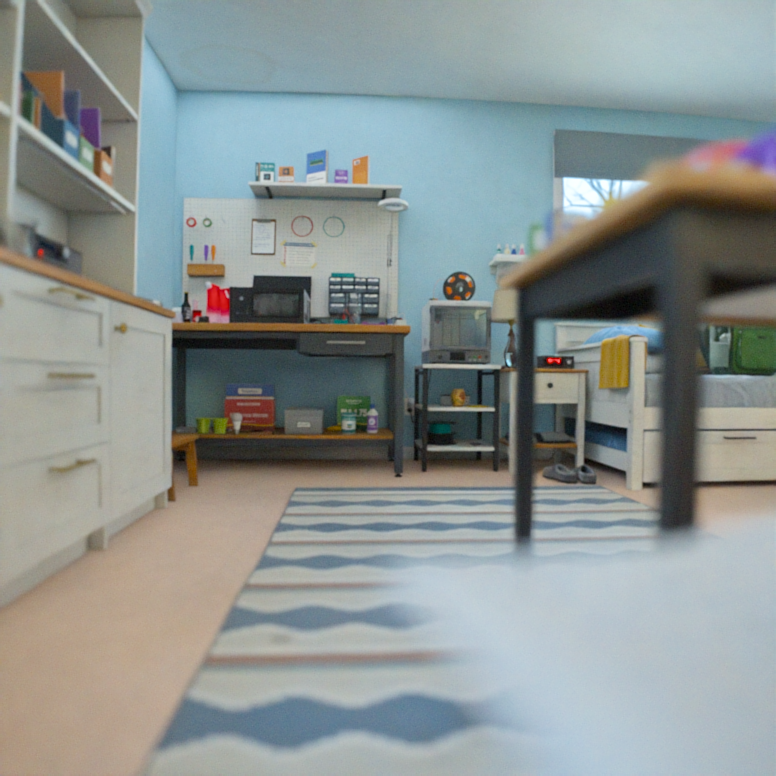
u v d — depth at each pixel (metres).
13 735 0.732
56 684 0.870
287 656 0.983
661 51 2.914
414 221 3.512
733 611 0.237
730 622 0.225
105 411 1.557
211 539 1.719
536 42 2.883
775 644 0.207
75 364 1.416
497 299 3.217
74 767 0.677
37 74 1.579
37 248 1.428
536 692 0.158
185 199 3.394
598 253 0.734
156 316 1.960
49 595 1.236
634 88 3.318
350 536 1.760
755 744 0.136
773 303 0.903
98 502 1.528
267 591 1.291
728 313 1.050
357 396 3.311
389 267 3.482
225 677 0.906
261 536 1.763
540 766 0.139
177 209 3.415
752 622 0.226
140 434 1.839
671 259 0.546
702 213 0.540
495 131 3.536
